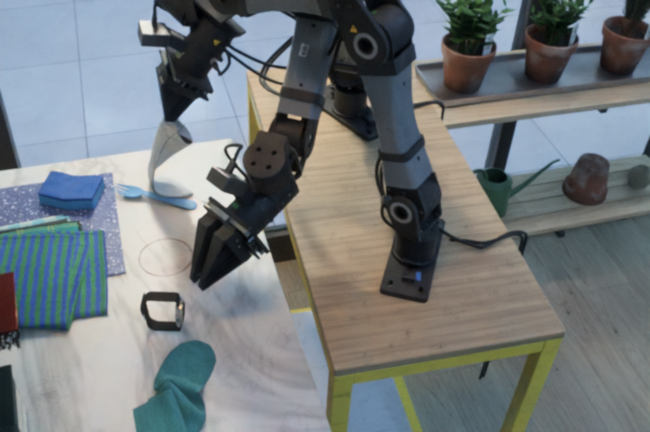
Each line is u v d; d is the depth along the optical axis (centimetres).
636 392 218.1
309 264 120.9
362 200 132.9
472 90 191.9
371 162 140.9
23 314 112.4
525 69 200.0
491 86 196.0
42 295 115.0
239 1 108.8
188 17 116.4
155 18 114.7
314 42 112.6
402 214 114.4
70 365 108.4
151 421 101.0
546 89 193.0
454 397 214.7
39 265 118.8
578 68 205.1
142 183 139.0
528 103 191.6
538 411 212.2
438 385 217.6
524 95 192.6
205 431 101.6
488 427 207.8
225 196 137.2
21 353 109.6
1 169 197.8
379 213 130.5
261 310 117.8
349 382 108.6
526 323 113.6
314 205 131.4
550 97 194.2
